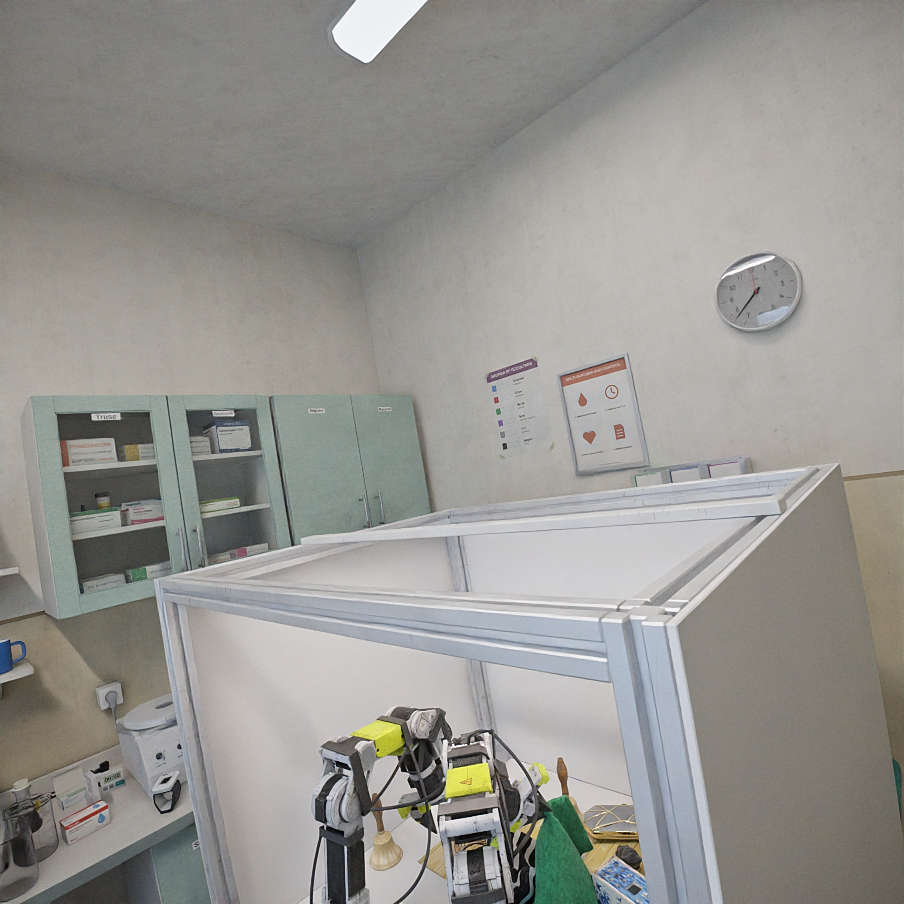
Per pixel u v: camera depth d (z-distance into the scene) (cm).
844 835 48.6
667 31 172.9
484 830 61.4
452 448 260.9
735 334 167.7
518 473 233.8
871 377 143.5
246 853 99.3
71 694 168.1
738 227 164.2
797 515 53.1
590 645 31.0
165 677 190.6
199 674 99.4
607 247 195.9
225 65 157.7
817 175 147.9
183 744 94.0
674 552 109.5
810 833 39.4
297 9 143.2
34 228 182.3
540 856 86.9
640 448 192.9
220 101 172.0
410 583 142.0
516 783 86.9
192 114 175.2
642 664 28.6
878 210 138.7
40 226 183.9
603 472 204.9
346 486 227.6
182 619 95.5
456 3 150.6
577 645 31.6
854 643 69.3
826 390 151.5
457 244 247.9
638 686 28.4
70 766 162.6
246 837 99.9
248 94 171.4
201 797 92.1
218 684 101.7
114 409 164.3
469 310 246.0
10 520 164.3
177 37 144.2
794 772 38.2
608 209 194.3
